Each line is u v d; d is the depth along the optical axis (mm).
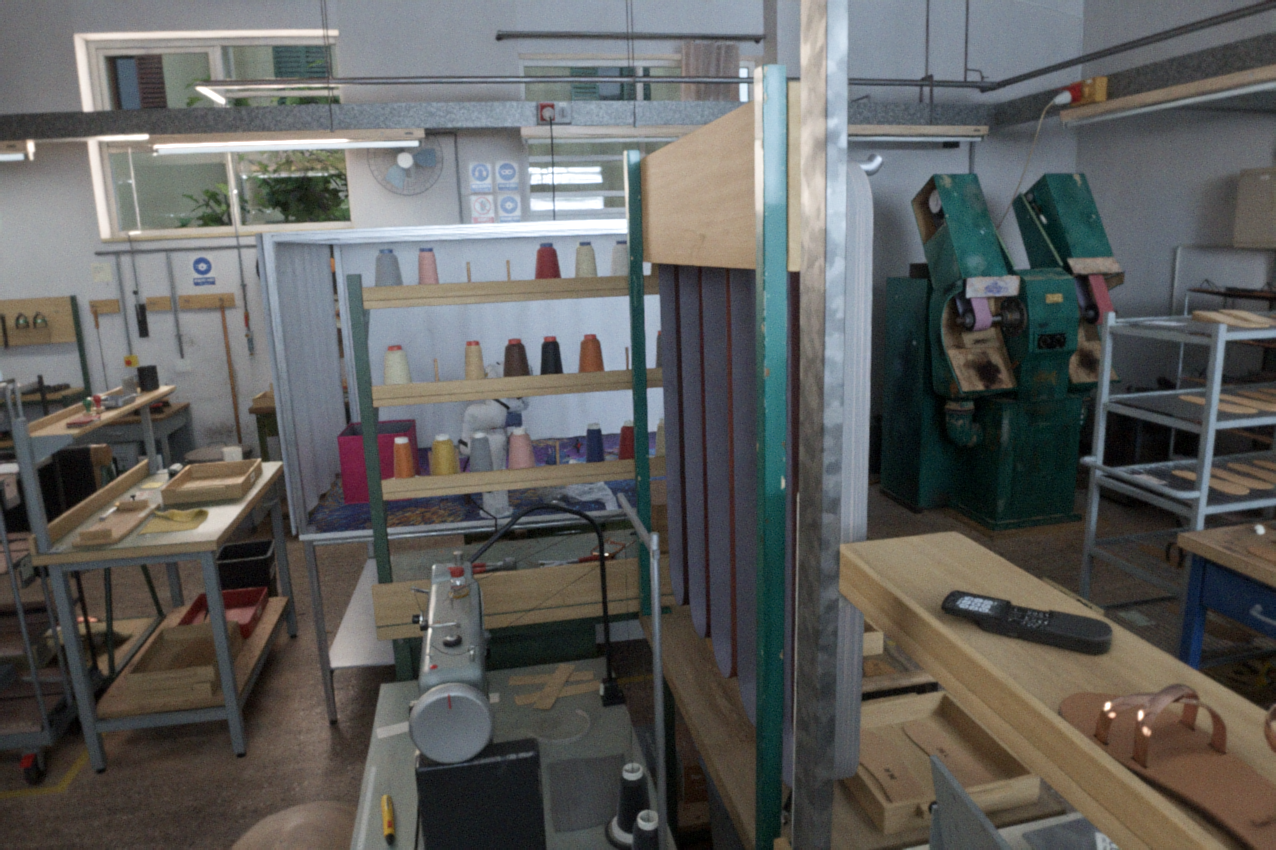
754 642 1461
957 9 5873
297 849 1734
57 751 2930
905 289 5156
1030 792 1243
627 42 5015
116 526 2797
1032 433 4733
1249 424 2295
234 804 2632
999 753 1330
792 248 976
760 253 986
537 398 4209
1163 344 5609
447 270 4018
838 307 635
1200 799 486
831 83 599
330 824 1812
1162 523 4870
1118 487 2629
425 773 1051
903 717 1479
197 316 5299
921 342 5018
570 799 1489
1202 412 2437
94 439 4823
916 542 965
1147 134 5585
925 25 5851
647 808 1255
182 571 4672
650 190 1673
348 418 5335
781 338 1001
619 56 5567
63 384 5182
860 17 5749
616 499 3202
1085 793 517
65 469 3207
